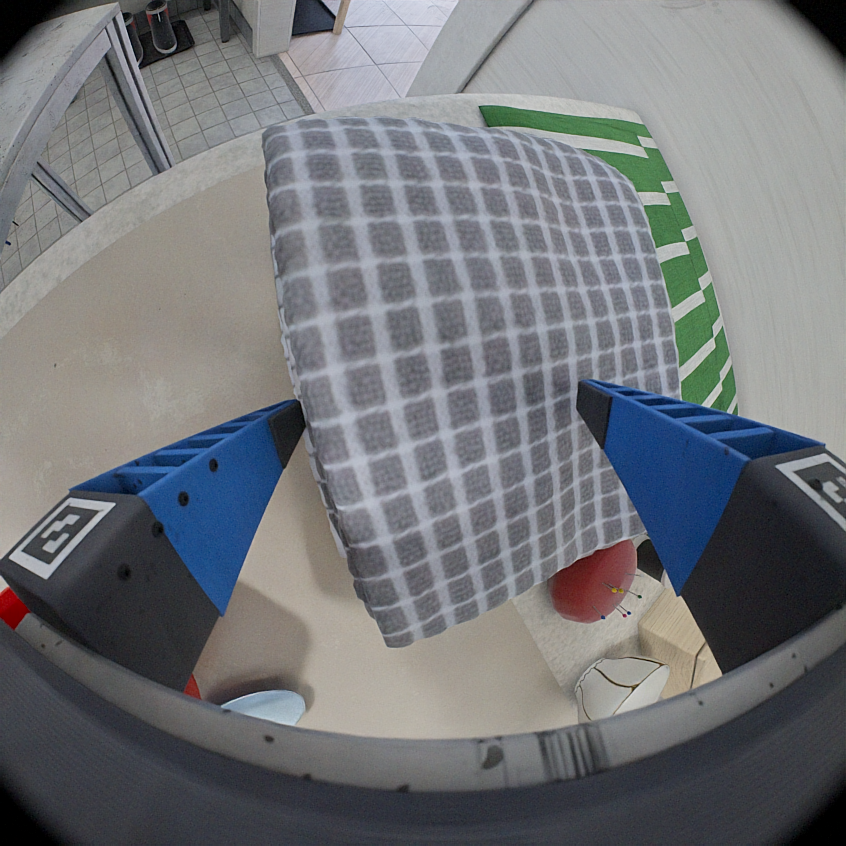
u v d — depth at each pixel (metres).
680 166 0.226
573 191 0.095
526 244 0.085
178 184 0.100
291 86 0.807
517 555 0.101
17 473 0.079
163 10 0.382
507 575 0.101
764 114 0.114
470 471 0.089
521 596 0.185
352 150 0.065
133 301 0.100
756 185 0.169
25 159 0.112
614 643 0.239
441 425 0.084
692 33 0.106
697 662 0.184
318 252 0.064
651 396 0.070
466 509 0.091
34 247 0.541
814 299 0.174
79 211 0.469
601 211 0.097
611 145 0.190
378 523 0.081
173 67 0.601
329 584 0.140
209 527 0.054
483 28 0.249
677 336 0.227
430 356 0.078
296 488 0.132
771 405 0.271
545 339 0.090
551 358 0.092
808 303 0.182
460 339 0.080
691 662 0.192
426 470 0.084
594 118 0.185
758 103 0.112
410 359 0.076
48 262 0.079
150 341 0.105
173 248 0.103
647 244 0.100
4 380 0.074
